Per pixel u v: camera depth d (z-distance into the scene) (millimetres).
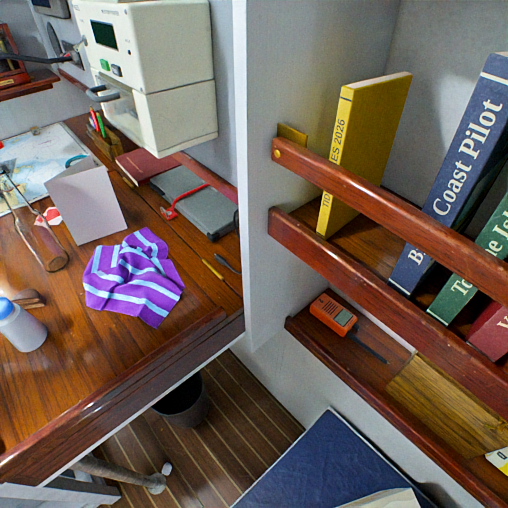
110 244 673
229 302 585
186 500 938
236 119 317
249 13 234
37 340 480
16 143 1022
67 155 959
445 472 532
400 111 381
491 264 216
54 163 920
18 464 361
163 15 257
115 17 257
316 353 694
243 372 1288
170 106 320
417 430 550
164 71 291
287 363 907
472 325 334
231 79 318
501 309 261
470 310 358
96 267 617
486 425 445
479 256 221
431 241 246
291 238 415
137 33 251
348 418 782
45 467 407
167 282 578
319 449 693
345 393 719
